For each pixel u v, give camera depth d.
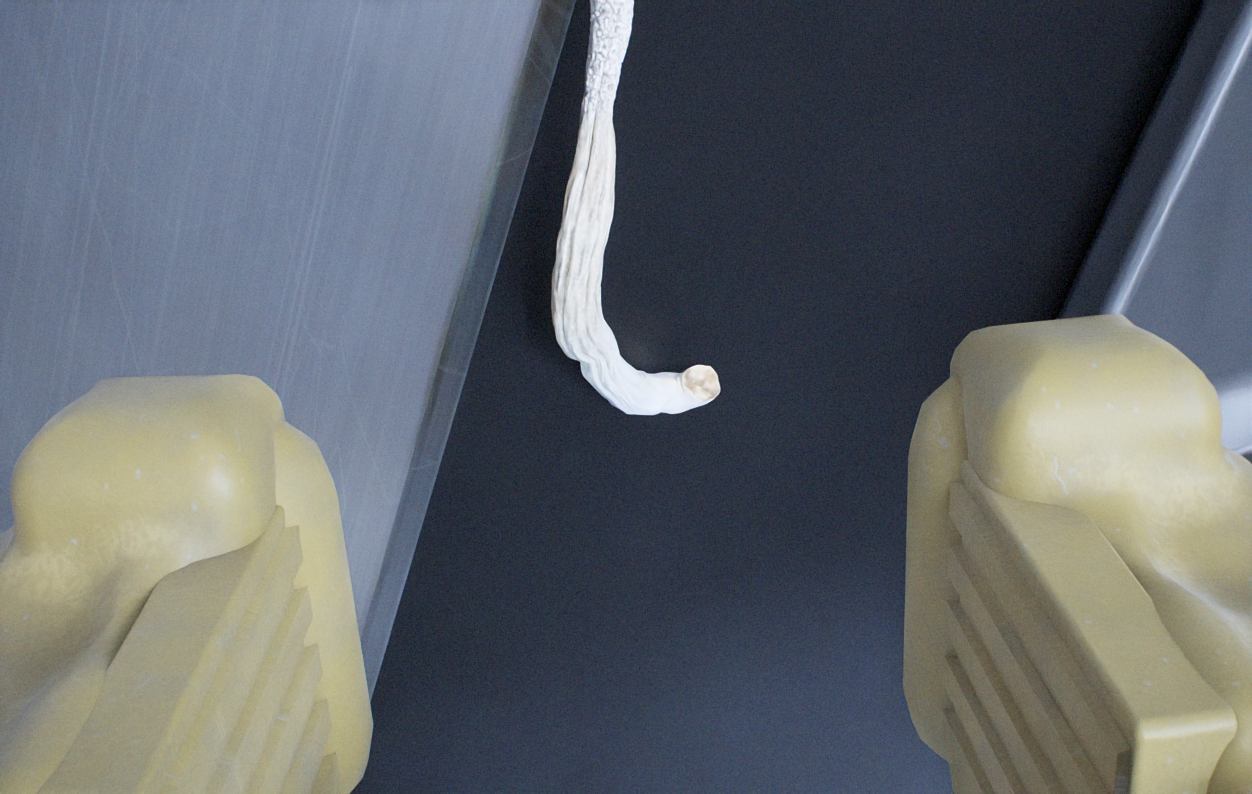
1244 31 0.379
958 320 0.416
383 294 0.144
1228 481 0.107
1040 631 0.096
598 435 0.344
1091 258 0.430
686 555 0.393
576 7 0.274
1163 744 0.085
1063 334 0.109
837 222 0.358
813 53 0.321
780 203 0.340
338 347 0.150
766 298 0.356
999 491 0.106
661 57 0.294
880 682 0.509
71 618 0.101
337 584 0.115
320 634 0.114
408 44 0.137
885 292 0.386
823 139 0.338
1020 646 0.102
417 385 0.142
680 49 0.296
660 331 0.338
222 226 0.163
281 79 0.152
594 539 0.364
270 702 0.103
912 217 0.376
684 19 0.292
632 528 0.372
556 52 0.129
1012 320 0.434
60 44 0.184
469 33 0.131
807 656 0.466
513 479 0.333
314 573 0.112
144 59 0.170
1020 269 0.422
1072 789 0.093
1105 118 0.408
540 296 0.308
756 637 0.439
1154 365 0.105
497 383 0.314
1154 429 0.105
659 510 0.375
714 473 0.381
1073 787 0.093
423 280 0.140
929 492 0.113
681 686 0.428
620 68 0.269
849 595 0.462
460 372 0.142
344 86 0.145
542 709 0.389
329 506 0.113
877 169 0.356
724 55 0.304
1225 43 0.383
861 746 0.527
